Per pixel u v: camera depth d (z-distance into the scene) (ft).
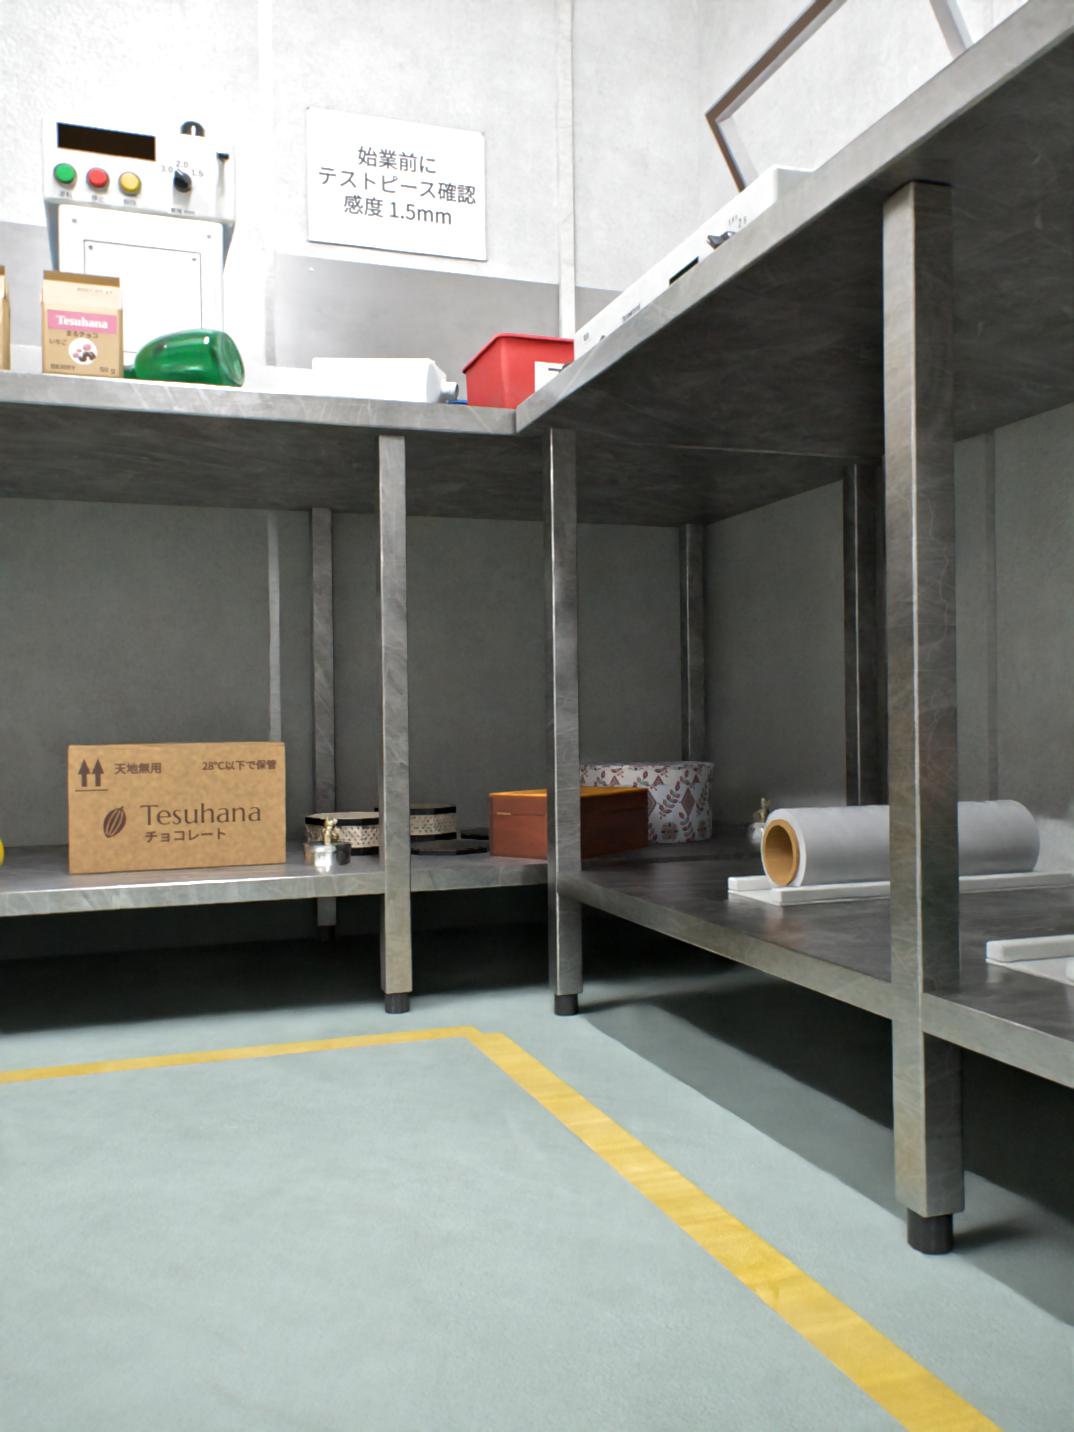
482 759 8.045
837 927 3.982
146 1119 4.191
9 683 7.126
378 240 7.819
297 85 7.673
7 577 7.125
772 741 7.694
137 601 7.354
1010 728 5.663
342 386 5.776
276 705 7.612
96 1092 4.508
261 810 5.940
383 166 7.831
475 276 8.038
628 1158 3.751
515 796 6.110
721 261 3.760
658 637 8.456
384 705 5.607
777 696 7.629
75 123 5.621
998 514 5.723
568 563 5.549
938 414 3.064
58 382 5.070
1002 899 4.548
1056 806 5.396
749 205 4.021
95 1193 3.540
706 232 4.312
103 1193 3.539
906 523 3.069
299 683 7.662
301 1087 4.527
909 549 3.059
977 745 5.879
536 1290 2.899
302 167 7.681
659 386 4.882
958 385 4.937
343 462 6.229
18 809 7.140
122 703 7.325
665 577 8.474
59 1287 2.956
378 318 7.829
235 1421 2.380
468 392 6.419
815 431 5.689
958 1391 2.455
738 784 8.118
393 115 7.869
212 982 6.387
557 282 8.225
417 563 7.908
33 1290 2.944
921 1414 2.375
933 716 3.057
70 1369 2.582
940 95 2.775
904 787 3.089
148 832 5.773
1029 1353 2.599
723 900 4.597
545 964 6.735
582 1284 2.926
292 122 7.662
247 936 7.549
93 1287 2.952
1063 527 5.338
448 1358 2.598
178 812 5.817
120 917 7.312
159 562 7.396
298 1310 2.818
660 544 8.463
